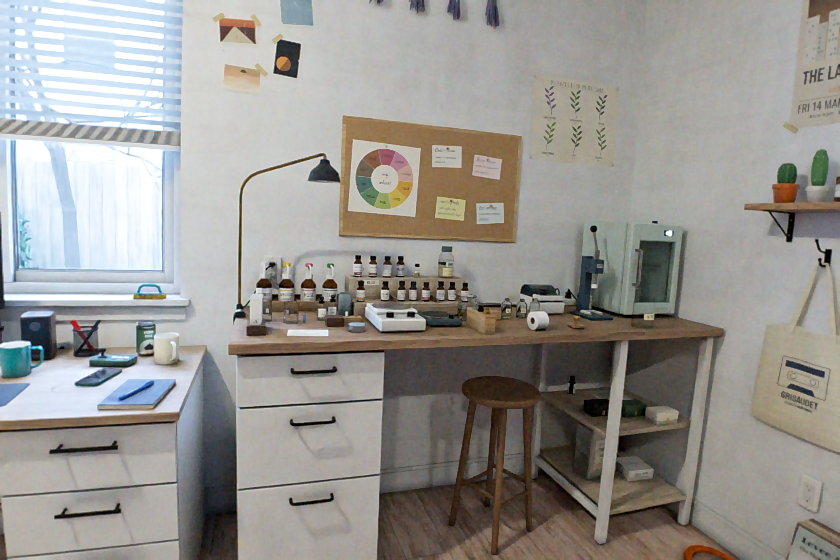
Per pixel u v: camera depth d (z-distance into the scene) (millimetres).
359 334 1557
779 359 1708
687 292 2149
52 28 1674
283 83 1907
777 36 1749
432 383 2264
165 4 1768
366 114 2023
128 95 1771
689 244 2141
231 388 1983
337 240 2048
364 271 2100
